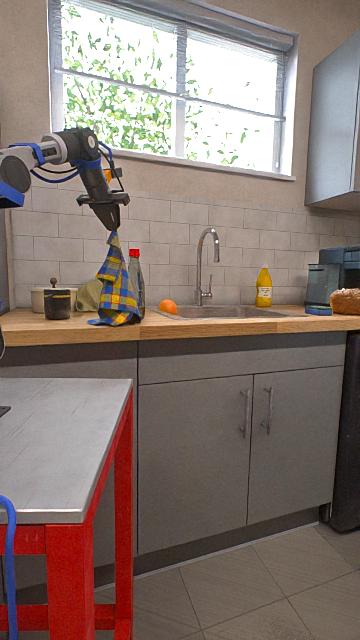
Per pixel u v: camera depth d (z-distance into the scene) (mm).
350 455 1216
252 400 1084
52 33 1330
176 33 1440
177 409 989
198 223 1538
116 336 856
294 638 917
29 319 971
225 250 1604
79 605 330
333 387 1196
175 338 957
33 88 1248
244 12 1491
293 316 1157
